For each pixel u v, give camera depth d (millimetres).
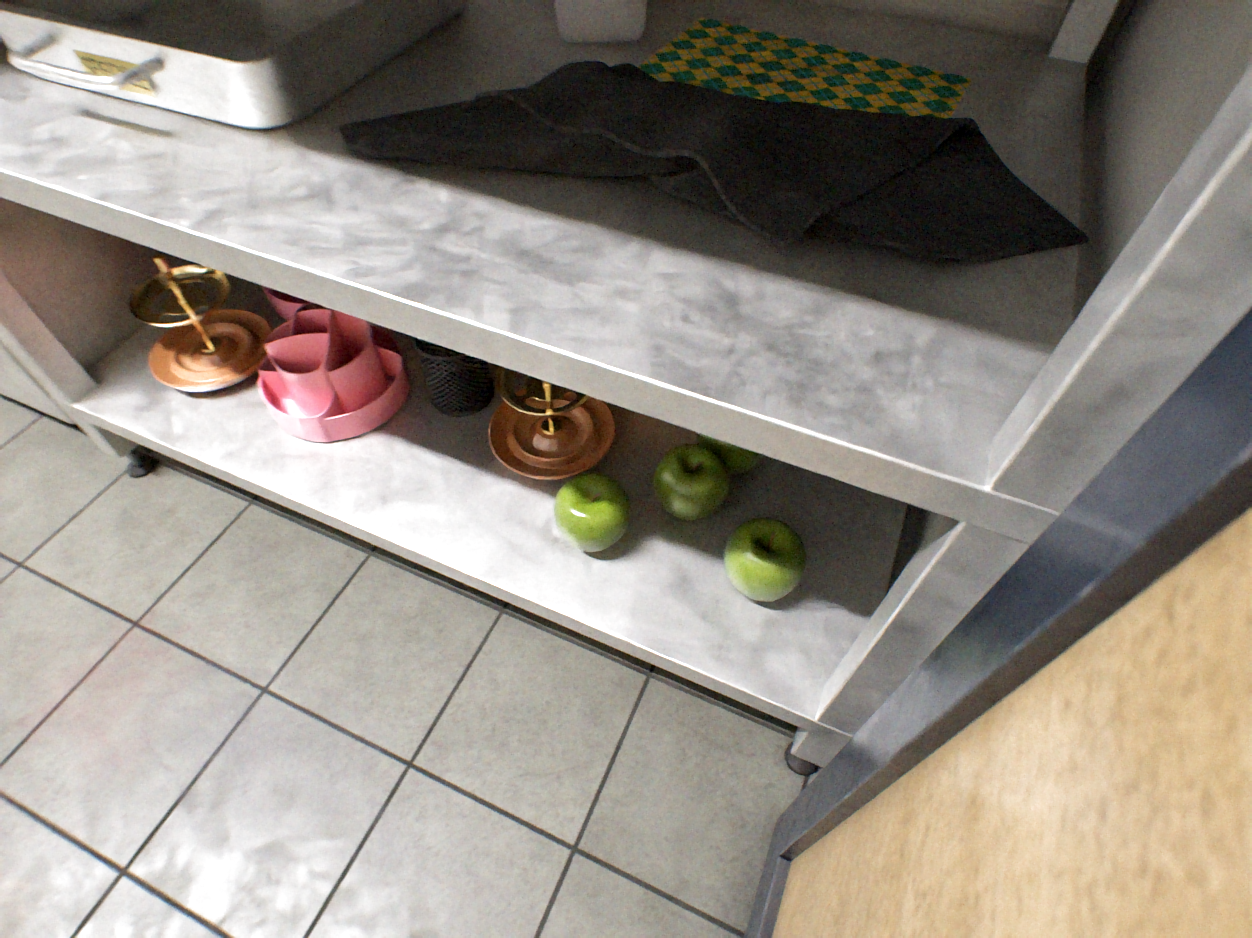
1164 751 177
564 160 504
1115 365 271
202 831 704
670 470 710
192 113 558
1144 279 244
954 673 321
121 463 993
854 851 428
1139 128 509
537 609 706
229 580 881
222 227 469
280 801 723
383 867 688
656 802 729
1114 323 259
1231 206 218
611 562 725
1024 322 423
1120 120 566
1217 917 142
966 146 542
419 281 437
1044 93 620
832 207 465
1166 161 432
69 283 837
